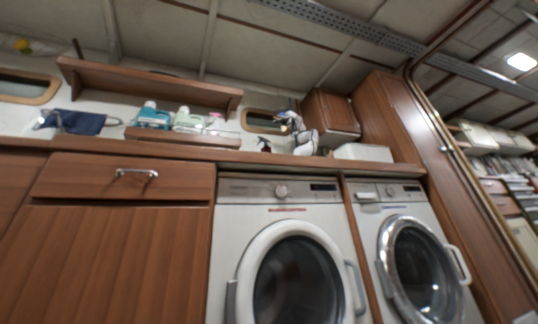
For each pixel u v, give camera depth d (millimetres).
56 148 637
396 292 771
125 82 1393
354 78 2128
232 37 1626
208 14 1452
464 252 999
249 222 772
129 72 1349
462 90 2456
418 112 1627
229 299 600
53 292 466
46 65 1400
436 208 1153
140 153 717
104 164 657
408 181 1207
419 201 1148
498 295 899
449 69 1995
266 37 1650
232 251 699
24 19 1375
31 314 435
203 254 614
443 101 2621
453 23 1598
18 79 1314
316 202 916
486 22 1682
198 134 1344
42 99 1261
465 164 1447
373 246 891
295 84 2134
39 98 1258
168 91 1498
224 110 1724
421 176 1263
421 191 1194
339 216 919
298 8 1386
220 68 1879
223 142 1375
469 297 907
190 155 777
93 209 582
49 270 484
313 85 2169
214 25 1531
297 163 928
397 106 1548
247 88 1969
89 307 473
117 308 488
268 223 794
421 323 730
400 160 1410
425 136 1458
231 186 823
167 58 1742
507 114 3036
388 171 1114
